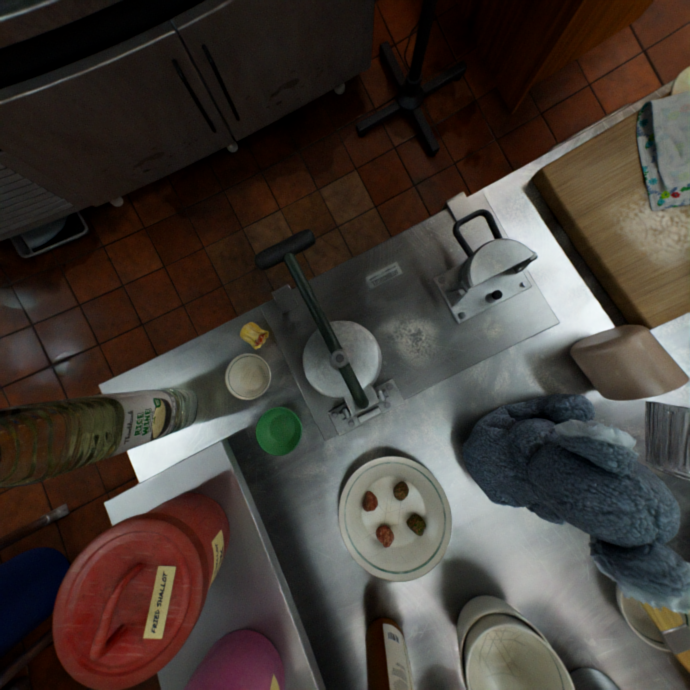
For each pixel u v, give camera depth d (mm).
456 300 435
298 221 1364
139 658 289
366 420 442
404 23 1413
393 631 420
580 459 304
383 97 1393
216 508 369
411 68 1219
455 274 464
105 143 1093
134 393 372
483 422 427
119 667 290
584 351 413
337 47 1161
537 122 1353
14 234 1289
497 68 1338
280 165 1389
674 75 1343
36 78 922
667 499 271
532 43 1180
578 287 469
